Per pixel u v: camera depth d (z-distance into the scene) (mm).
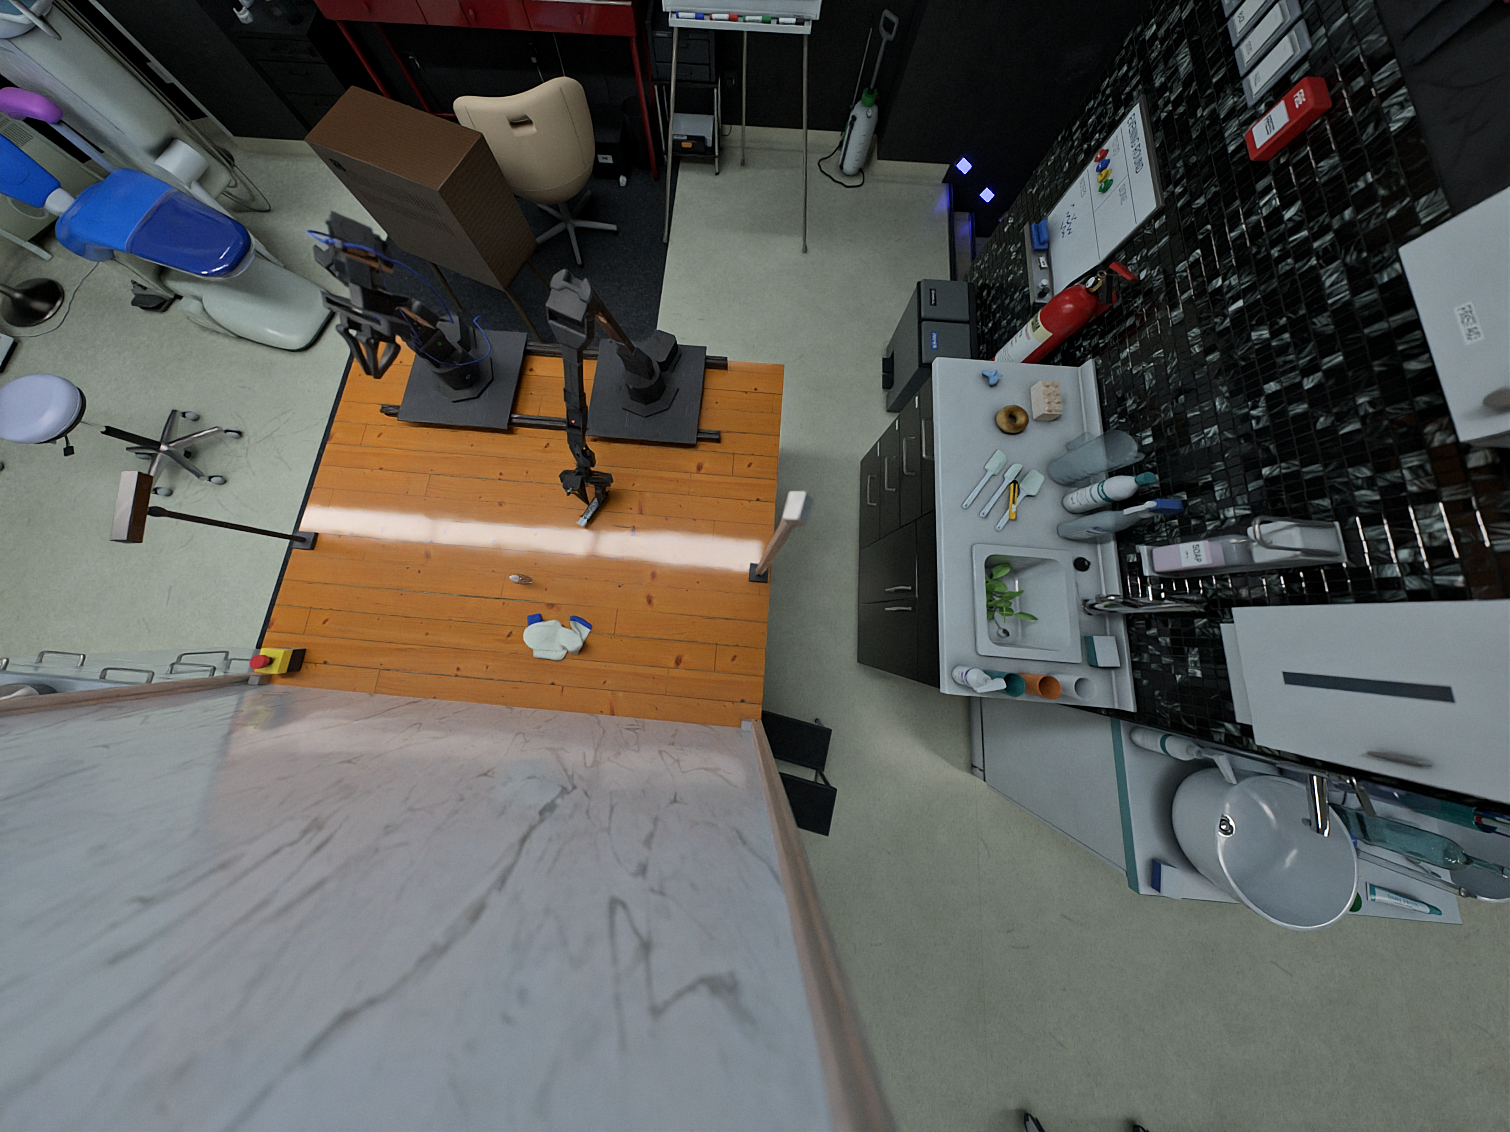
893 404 2024
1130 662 963
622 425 1092
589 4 1731
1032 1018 1562
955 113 2099
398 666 996
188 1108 190
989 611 1131
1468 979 1587
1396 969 1594
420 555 1054
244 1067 208
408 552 1056
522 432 1127
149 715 700
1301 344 713
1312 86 704
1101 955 1605
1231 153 845
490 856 397
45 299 2227
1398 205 617
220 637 1869
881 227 2356
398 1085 206
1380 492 612
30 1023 219
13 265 2301
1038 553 1047
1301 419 705
